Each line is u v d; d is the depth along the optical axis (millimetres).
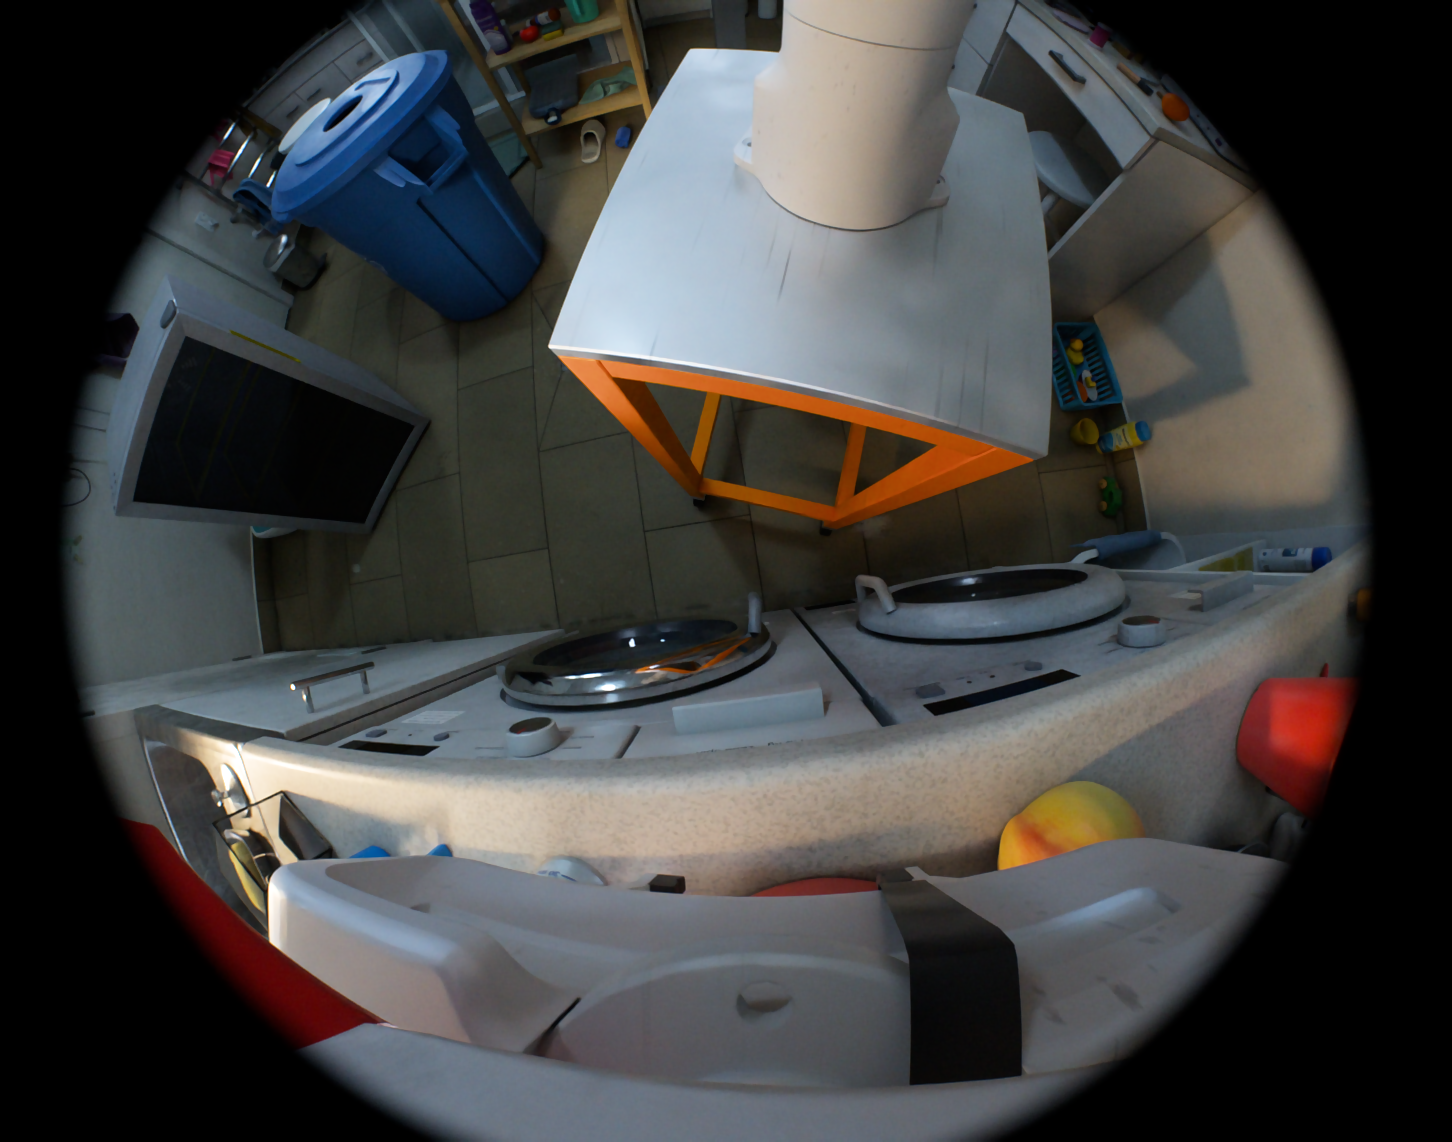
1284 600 167
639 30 1032
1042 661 321
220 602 994
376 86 447
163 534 764
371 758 235
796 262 259
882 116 164
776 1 1038
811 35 126
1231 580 282
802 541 1081
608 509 1128
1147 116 260
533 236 1080
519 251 1041
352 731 381
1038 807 156
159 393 375
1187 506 743
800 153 211
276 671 705
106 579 514
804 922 64
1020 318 244
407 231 719
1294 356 332
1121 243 579
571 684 444
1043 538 1020
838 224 253
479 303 1095
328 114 453
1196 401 649
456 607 1165
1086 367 997
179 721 266
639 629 825
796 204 251
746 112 266
